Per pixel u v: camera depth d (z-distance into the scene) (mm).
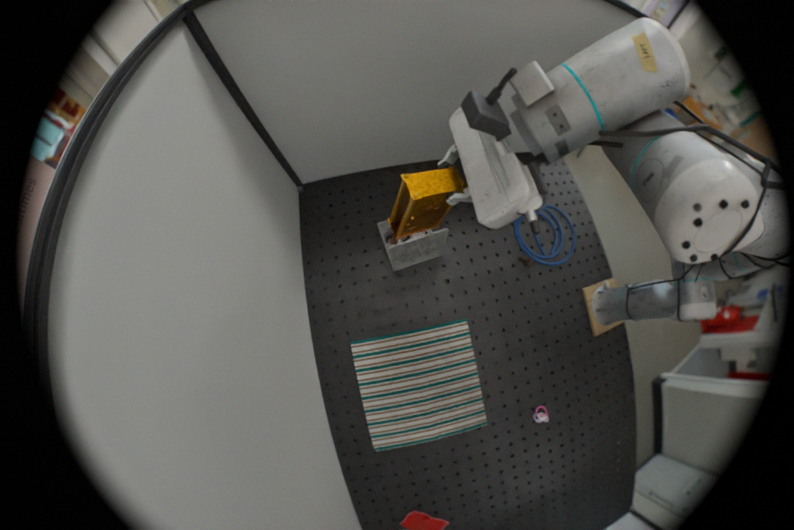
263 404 353
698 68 1019
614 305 615
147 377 153
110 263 138
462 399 642
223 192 369
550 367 666
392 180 839
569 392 640
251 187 480
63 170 72
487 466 576
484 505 530
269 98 452
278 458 326
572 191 852
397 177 843
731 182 68
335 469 533
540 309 720
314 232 780
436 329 700
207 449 192
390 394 642
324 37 350
